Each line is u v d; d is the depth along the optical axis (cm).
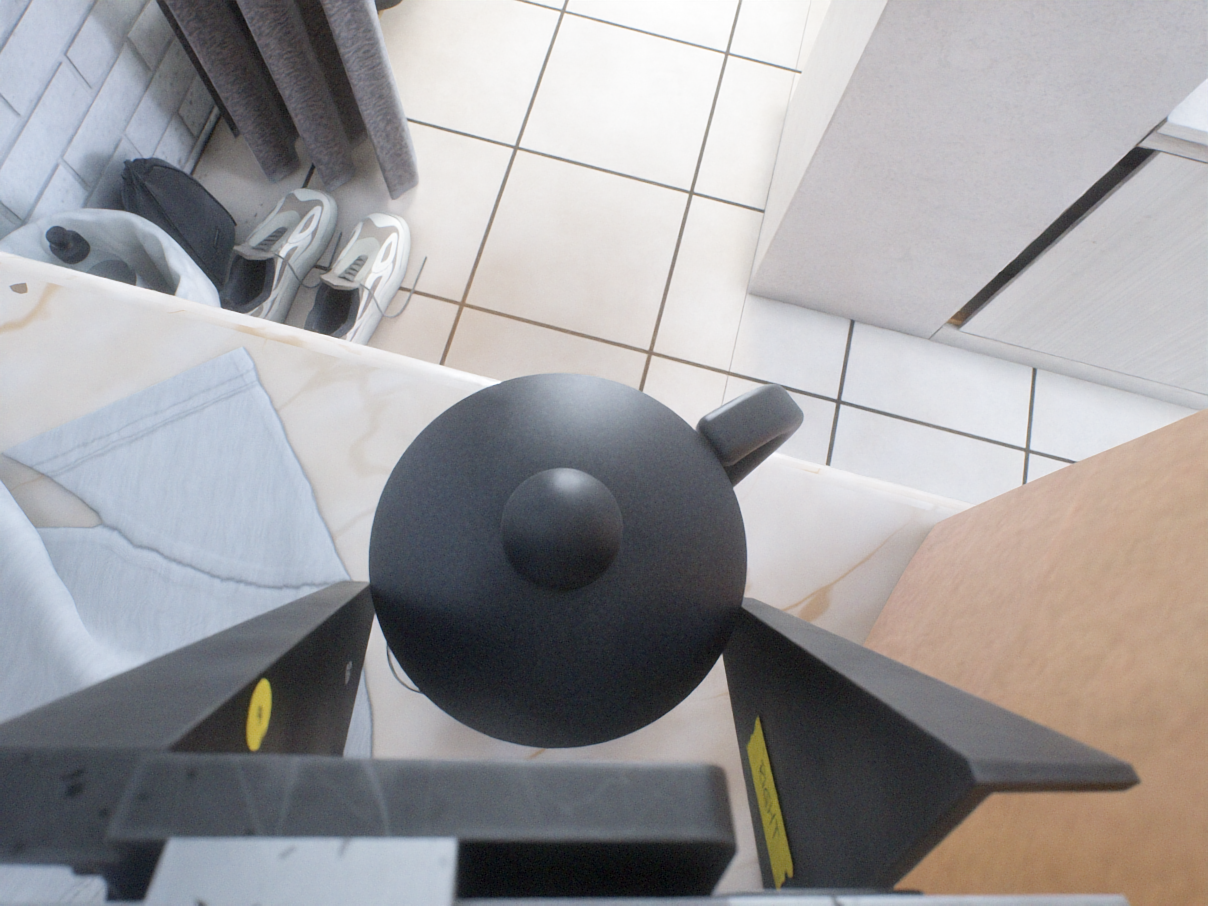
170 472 30.3
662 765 6.9
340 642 13.7
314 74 113.5
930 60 83.5
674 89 148.4
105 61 110.2
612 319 133.5
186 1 100.5
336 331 118.3
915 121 91.7
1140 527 18.4
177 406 31.1
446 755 28.4
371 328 127.8
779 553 31.4
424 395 32.3
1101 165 91.1
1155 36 74.9
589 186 140.8
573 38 150.2
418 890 5.9
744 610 15.8
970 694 10.4
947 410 133.1
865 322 136.1
